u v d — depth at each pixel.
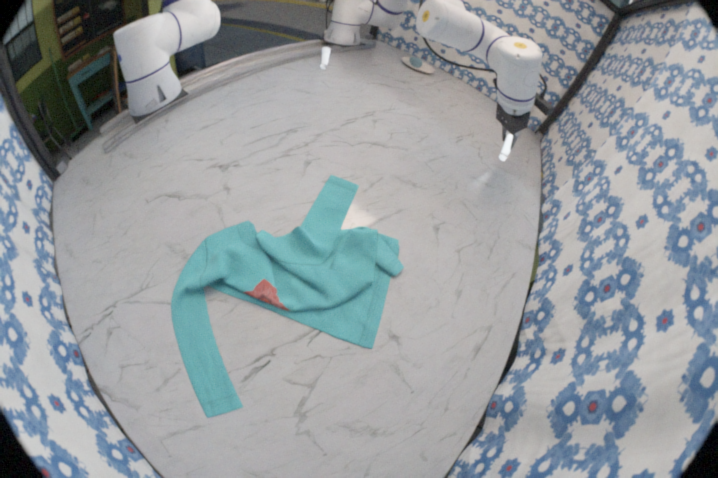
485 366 0.344
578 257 0.352
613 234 0.269
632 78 0.269
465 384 0.321
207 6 0.398
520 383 0.282
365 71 0.867
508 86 0.382
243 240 0.369
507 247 0.509
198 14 0.386
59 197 0.262
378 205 0.482
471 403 0.302
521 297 0.441
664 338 0.078
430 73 1.068
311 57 0.862
